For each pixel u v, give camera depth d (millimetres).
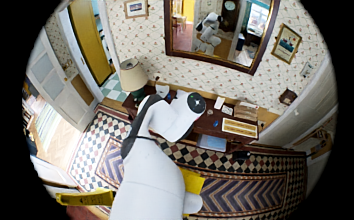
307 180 783
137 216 72
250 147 1530
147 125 242
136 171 139
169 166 166
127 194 100
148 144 188
